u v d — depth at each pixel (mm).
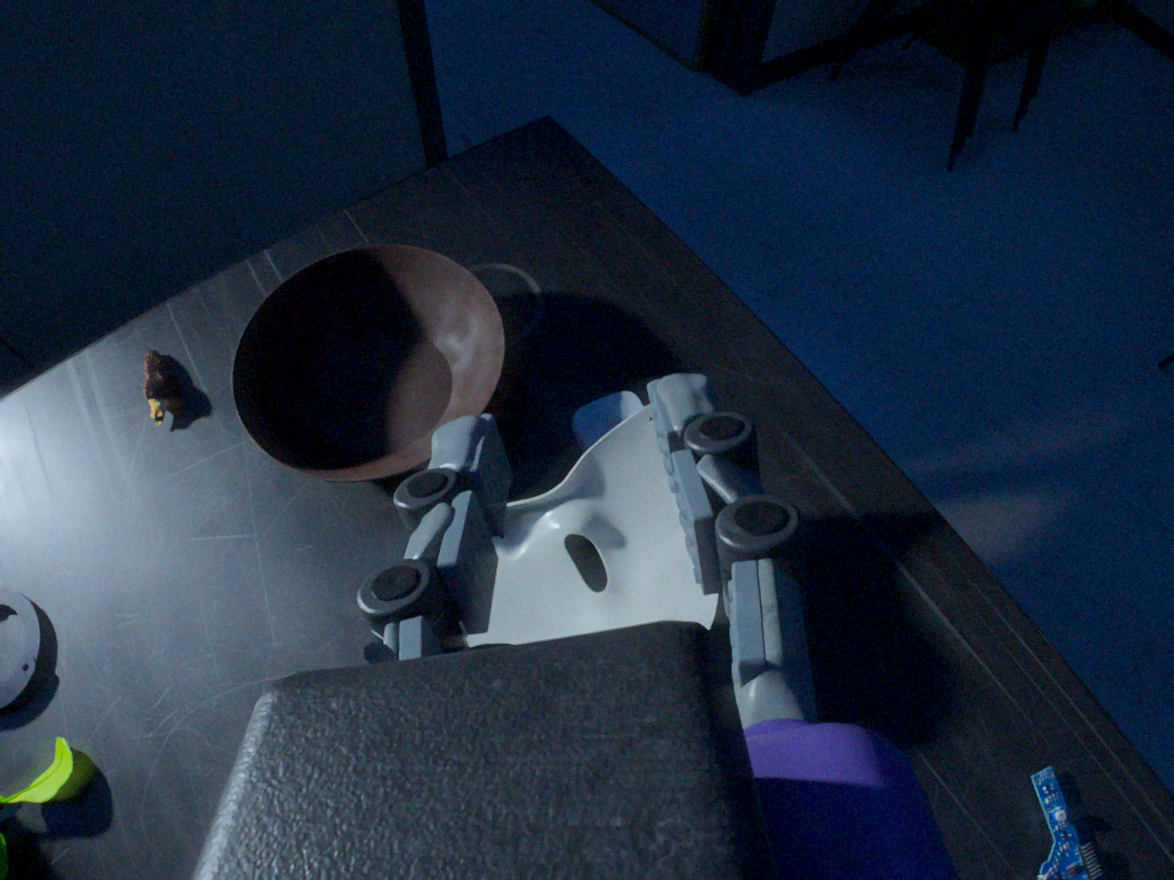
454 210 542
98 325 1249
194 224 1234
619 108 1948
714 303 509
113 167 1032
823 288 1667
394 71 1256
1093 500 1430
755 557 93
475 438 136
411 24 1181
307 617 392
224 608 391
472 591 109
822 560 422
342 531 417
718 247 1710
